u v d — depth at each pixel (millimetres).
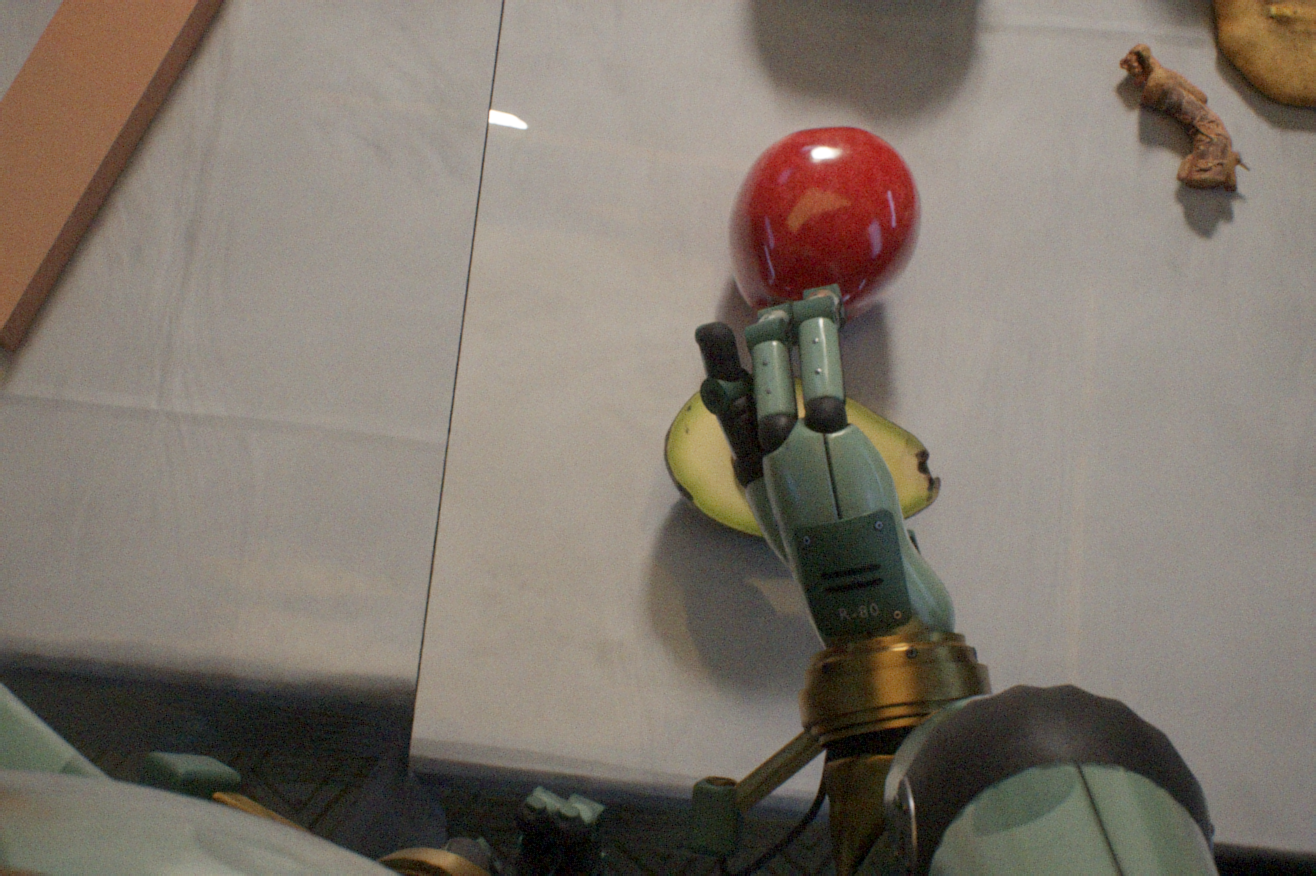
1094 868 405
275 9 892
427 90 885
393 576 825
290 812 1520
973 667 675
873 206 802
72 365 842
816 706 677
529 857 704
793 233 800
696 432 811
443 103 883
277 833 279
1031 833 422
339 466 837
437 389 847
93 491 828
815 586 690
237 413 841
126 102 847
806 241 800
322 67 886
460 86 886
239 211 865
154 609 816
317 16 892
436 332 854
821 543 684
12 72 876
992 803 438
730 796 723
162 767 583
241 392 843
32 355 842
